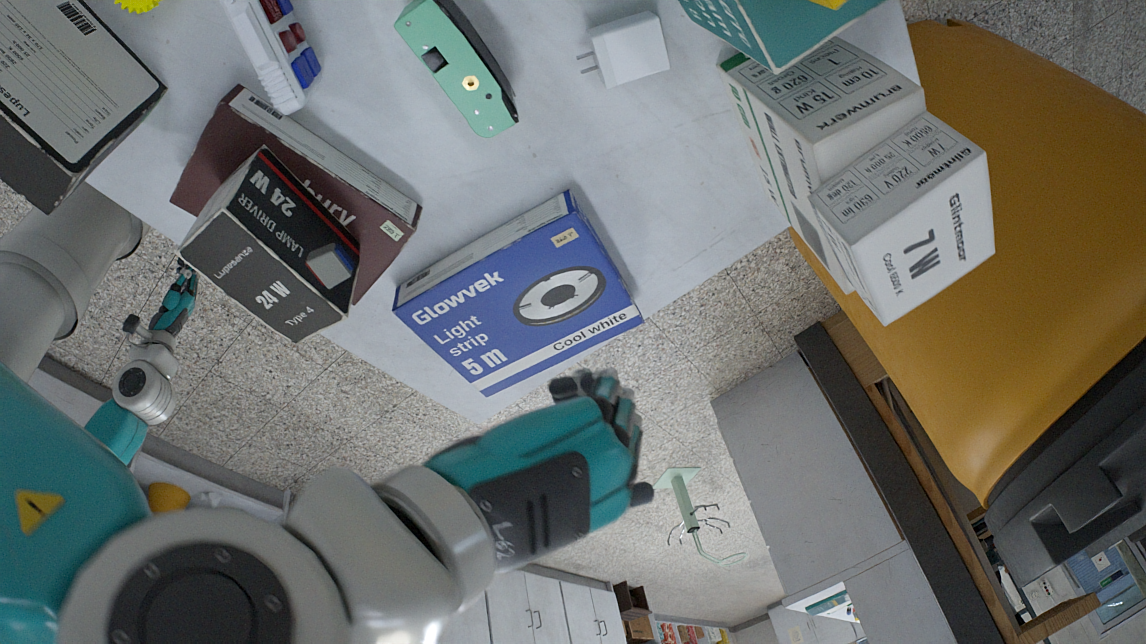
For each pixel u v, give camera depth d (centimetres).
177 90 32.8
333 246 38.6
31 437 8.3
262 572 8.6
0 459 7.6
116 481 8.8
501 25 36.3
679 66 41.4
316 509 10.7
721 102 44.6
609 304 55.0
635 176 48.8
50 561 6.9
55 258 34.7
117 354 136.0
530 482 14.8
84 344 129.6
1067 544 66.9
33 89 20.6
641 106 43.6
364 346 57.3
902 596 137.8
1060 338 67.5
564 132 44.2
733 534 352.0
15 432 8.2
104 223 41.8
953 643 121.3
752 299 178.0
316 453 192.6
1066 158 71.1
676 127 45.7
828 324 193.3
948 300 89.6
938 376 95.1
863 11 25.8
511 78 39.7
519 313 53.5
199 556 8.2
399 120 40.1
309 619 8.4
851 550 155.1
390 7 33.4
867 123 29.9
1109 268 61.2
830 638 529.1
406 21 29.6
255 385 159.7
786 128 33.6
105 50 26.7
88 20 25.6
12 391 8.8
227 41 31.6
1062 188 70.3
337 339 55.7
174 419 162.7
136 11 25.5
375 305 53.5
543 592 298.1
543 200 48.8
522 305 52.8
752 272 168.5
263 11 26.7
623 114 43.9
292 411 172.5
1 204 91.3
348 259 40.0
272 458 189.9
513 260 48.5
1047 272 70.3
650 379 198.8
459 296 50.2
